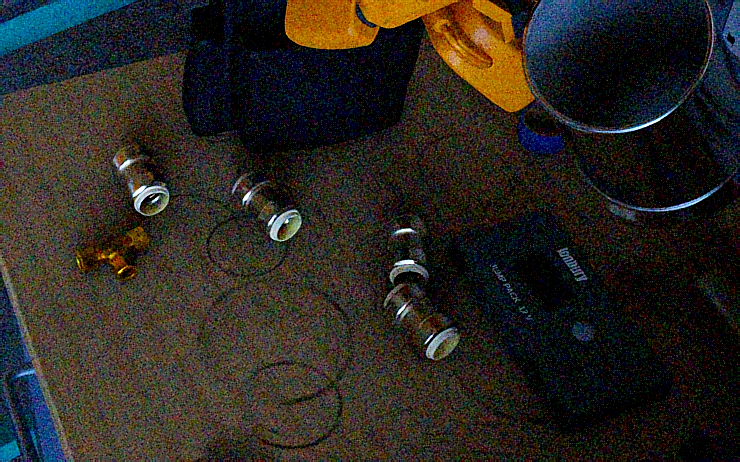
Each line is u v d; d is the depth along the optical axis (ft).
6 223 3.091
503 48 2.286
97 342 2.843
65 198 3.157
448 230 3.117
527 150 3.329
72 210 3.129
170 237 3.075
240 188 3.065
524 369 2.780
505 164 3.289
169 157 3.271
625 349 2.728
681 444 2.684
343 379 2.790
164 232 3.086
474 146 3.334
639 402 2.693
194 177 3.222
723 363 2.842
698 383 2.801
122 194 3.173
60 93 3.435
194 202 3.160
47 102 3.408
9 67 7.491
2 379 3.095
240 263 3.023
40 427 4.338
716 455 2.414
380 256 3.051
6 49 3.597
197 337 2.862
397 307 2.822
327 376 2.795
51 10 3.609
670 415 2.738
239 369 2.802
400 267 2.905
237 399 2.744
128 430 2.679
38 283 2.959
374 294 2.966
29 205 3.136
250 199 3.058
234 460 2.634
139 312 2.908
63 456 4.521
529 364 2.742
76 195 3.165
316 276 3.000
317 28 2.336
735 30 2.812
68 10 3.649
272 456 2.644
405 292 2.829
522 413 2.736
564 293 2.834
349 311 2.928
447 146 3.331
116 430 2.678
